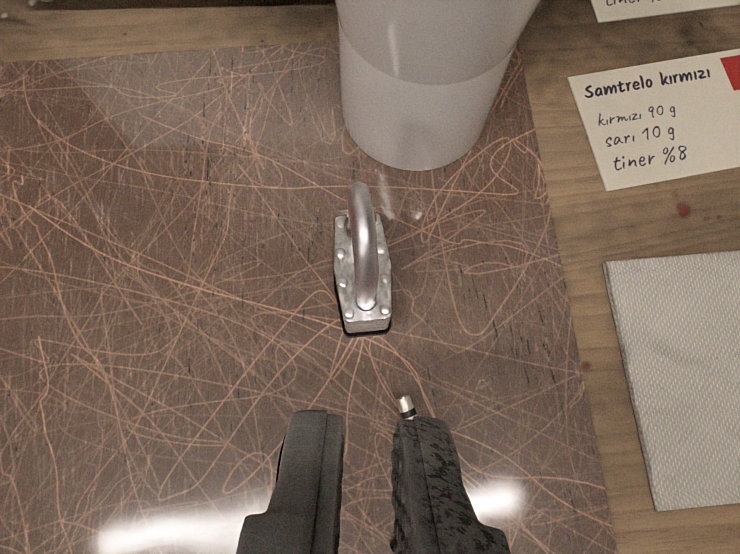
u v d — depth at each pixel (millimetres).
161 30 321
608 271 278
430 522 83
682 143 304
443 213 291
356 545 246
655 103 311
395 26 190
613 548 247
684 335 271
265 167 297
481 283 281
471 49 200
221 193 292
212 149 299
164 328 272
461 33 188
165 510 249
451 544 77
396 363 269
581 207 294
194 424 260
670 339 271
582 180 299
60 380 264
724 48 323
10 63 312
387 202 292
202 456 256
